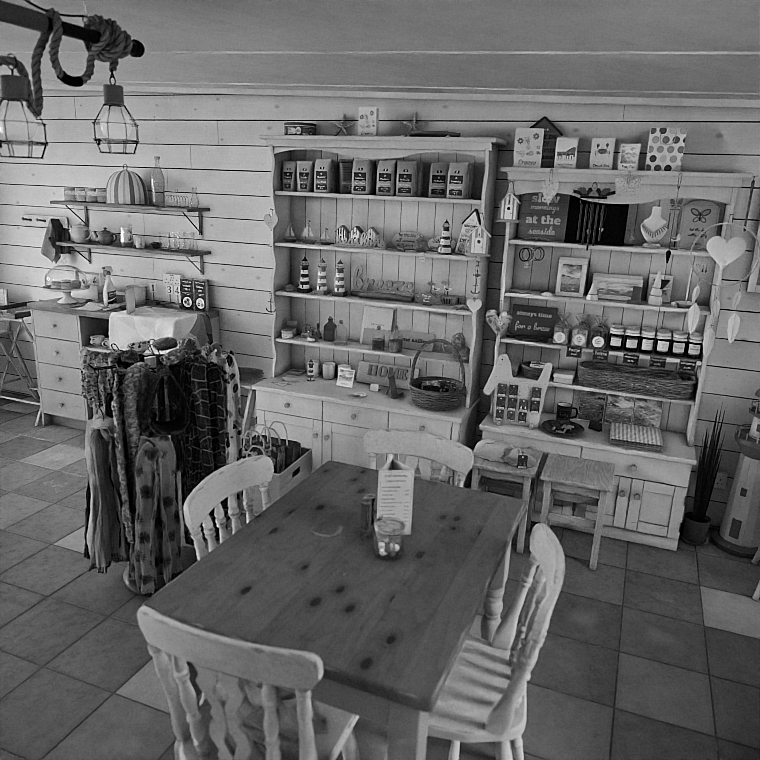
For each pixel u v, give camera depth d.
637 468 3.427
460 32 2.151
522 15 1.883
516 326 3.813
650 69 2.567
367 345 4.142
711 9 1.696
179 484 4.029
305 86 3.733
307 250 4.230
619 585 3.164
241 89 4.114
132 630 2.722
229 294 4.547
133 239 4.603
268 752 1.495
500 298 3.644
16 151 4.926
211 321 4.537
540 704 2.413
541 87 3.221
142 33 2.534
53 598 2.909
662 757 2.206
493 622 2.347
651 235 3.339
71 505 3.725
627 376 3.479
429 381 3.972
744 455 3.416
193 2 1.991
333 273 4.203
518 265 3.769
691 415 3.506
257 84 3.809
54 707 2.316
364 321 4.174
